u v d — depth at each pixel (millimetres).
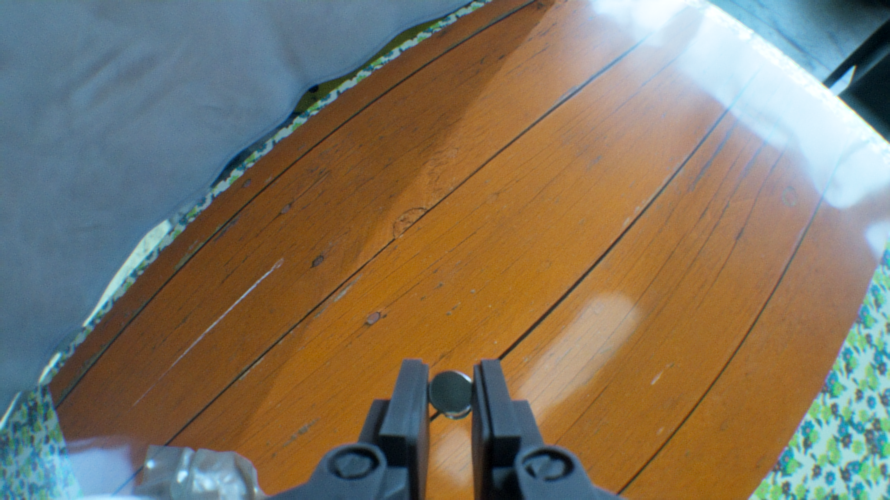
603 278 411
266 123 523
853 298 352
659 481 329
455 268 435
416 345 411
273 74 474
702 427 340
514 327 406
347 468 58
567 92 501
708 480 319
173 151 430
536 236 436
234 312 448
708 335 373
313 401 402
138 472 387
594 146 468
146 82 343
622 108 484
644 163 452
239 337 436
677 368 367
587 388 375
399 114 517
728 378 353
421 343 411
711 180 434
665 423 349
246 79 439
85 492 380
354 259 452
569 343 393
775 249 392
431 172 479
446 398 88
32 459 404
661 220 425
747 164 435
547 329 401
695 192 431
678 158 449
